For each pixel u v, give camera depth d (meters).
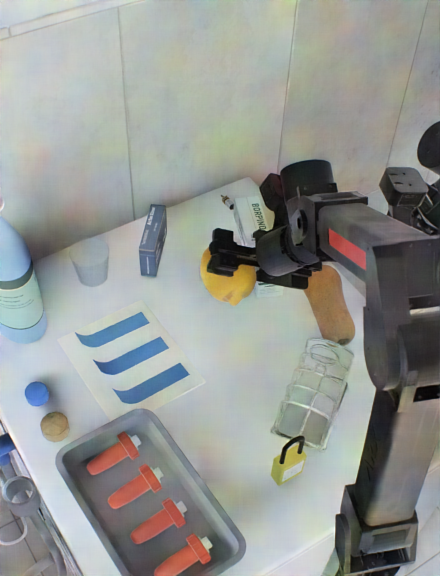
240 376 1.010
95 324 1.053
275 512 0.887
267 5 1.081
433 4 1.283
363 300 1.104
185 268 1.131
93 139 1.086
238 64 1.137
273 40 1.140
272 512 0.886
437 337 0.555
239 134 1.255
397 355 0.550
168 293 1.098
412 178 0.878
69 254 1.140
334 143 1.420
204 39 1.064
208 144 1.231
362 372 1.022
